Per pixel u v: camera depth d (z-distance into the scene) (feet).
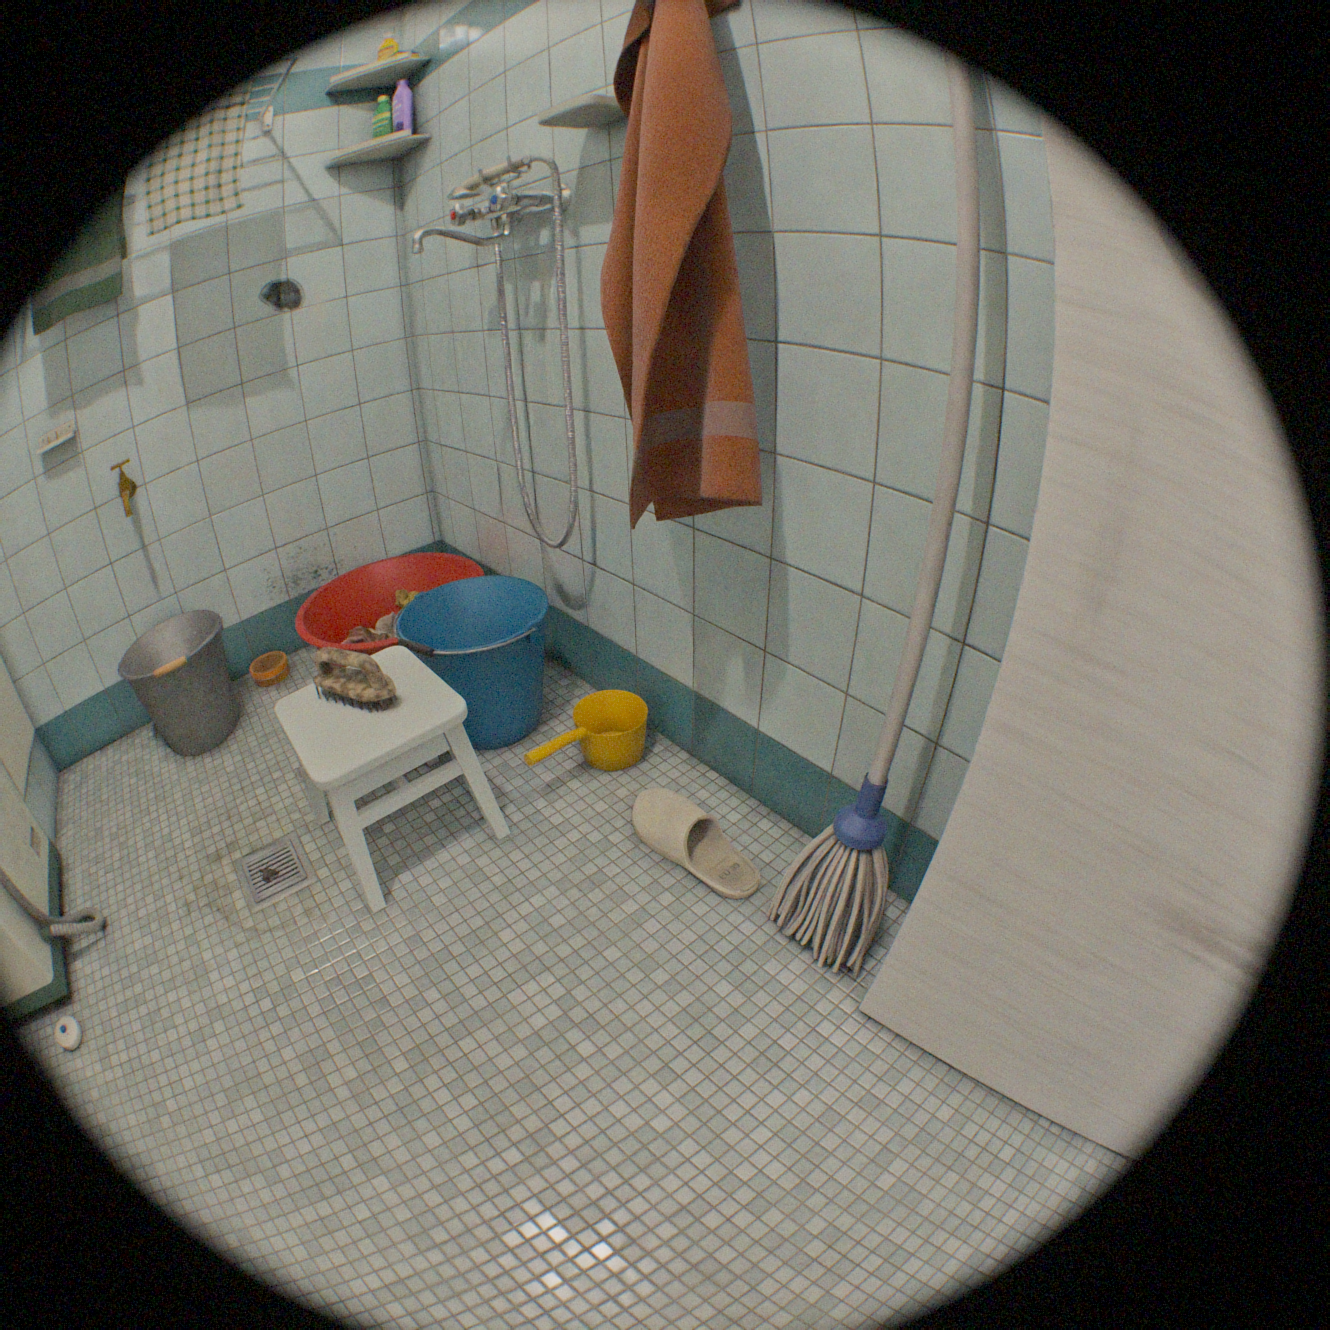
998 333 1.595
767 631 3.096
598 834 3.545
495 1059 2.427
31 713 3.624
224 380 3.899
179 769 4.049
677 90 1.494
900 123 1.369
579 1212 1.811
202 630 4.434
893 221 1.654
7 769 2.786
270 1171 1.784
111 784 3.881
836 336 2.102
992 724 1.540
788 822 3.529
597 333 3.110
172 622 4.323
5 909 1.930
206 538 4.374
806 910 2.678
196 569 4.413
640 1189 1.898
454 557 5.362
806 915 2.706
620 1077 2.352
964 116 1.082
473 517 5.155
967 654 2.245
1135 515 1.016
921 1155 1.836
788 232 2.000
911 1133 1.940
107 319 2.914
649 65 1.493
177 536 4.182
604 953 2.903
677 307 2.252
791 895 2.748
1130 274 0.749
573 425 3.294
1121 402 0.929
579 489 3.838
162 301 3.186
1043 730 1.418
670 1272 1.556
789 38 1.381
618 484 3.528
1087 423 1.020
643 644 3.973
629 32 1.503
